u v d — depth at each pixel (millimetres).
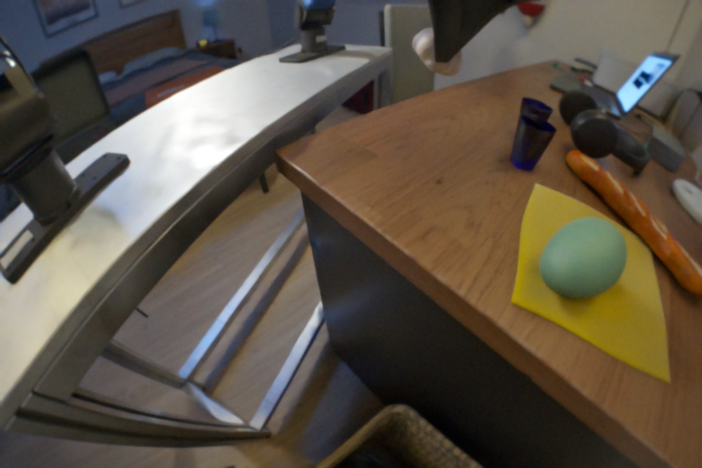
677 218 198
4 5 885
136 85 1285
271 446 589
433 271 183
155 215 191
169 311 908
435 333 239
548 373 125
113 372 694
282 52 642
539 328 142
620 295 144
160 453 522
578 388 107
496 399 203
